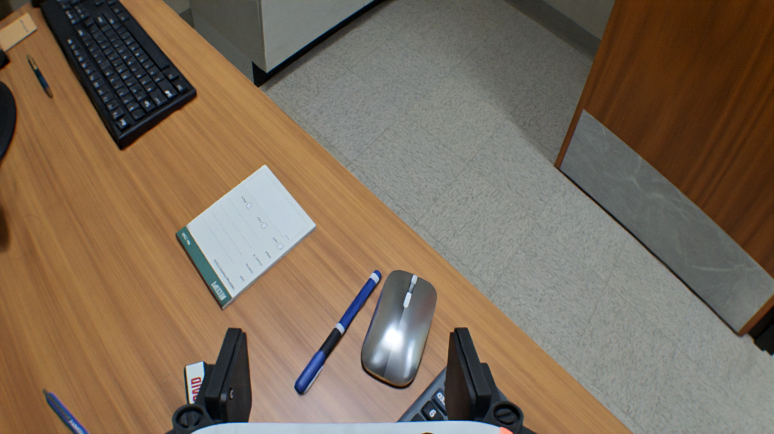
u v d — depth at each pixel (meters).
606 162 1.581
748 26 1.034
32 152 0.598
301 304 0.524
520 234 1.588
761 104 1.090
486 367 0.181
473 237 1.563
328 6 1.839
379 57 2.012
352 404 0.471
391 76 1.952
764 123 1.103
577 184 1.719
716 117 1.213
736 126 1.175
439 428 0.124
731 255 1.344
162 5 0.804
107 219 0.554
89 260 0.521
